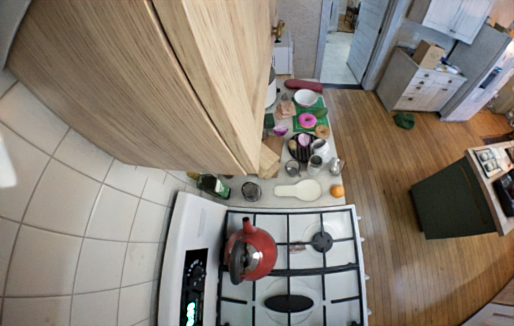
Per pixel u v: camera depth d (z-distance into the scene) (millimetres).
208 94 94
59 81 56
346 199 1413
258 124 237
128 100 89
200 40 66
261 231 461
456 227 700
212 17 75
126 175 226
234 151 162
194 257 320
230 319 314
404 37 1647
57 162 89
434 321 494
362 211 1324
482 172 583
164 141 142
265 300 359
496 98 2057
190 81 84
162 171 342
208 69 79
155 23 51
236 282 263
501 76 970
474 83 1301
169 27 55
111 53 56
